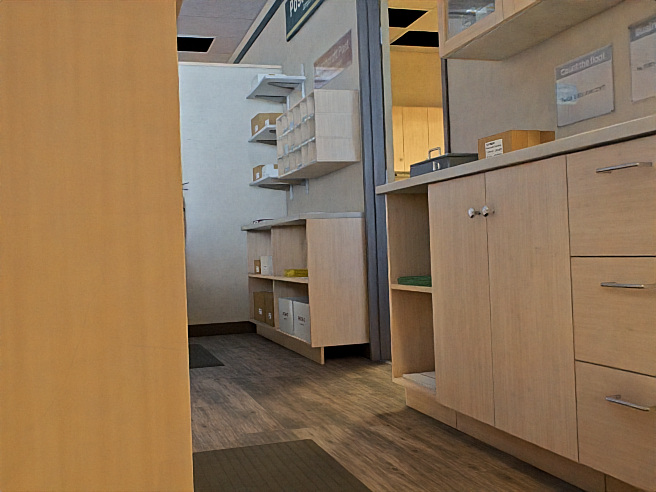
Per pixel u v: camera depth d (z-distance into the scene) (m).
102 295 0.332
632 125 1.550
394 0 6.569
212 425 2.785
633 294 1.597
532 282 1.969
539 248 1.932
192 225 5.793
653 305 1.540
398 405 3.010
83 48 0.331
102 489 0.330
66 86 0.329
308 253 4.152
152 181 0.339
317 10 5.026
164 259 0.340
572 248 1.797
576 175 1.772
